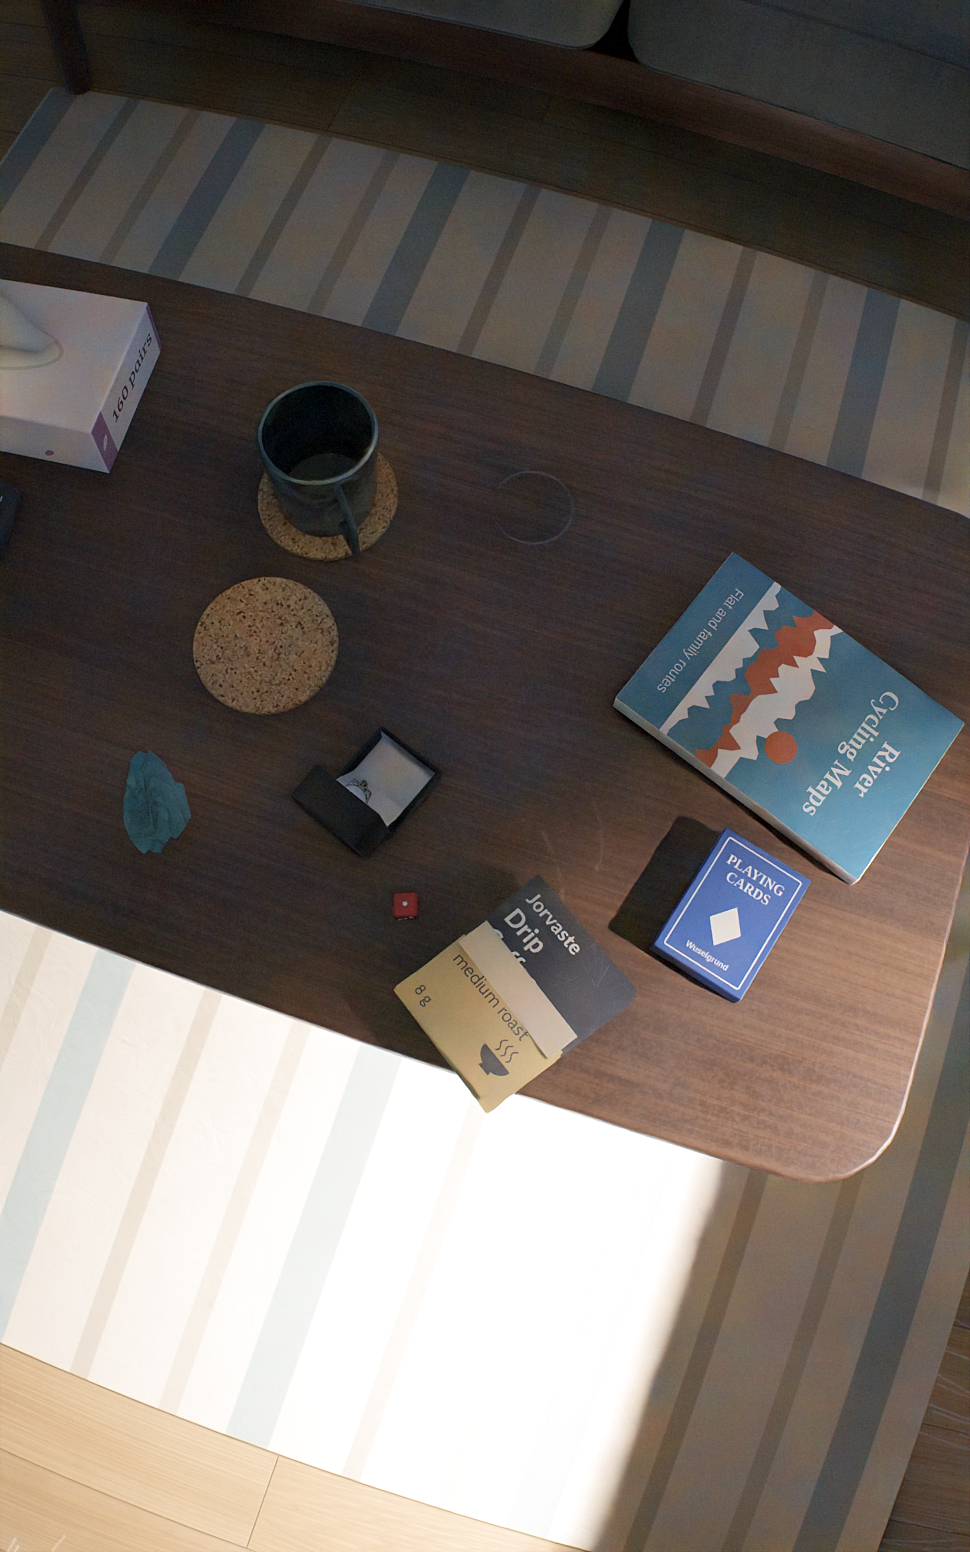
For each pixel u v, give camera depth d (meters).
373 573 0.930
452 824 0.880
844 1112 0.831
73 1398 1.141
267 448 0.877
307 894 0.865
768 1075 0.837
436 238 1.503
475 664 0.912
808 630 0.906
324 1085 1.228
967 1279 1.188
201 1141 1.210
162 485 0.948
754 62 1.199
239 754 0.891
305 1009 0.844
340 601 0.924
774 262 1.505
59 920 0.856
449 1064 0.831
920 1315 1.173
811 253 1.518
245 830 0.876
